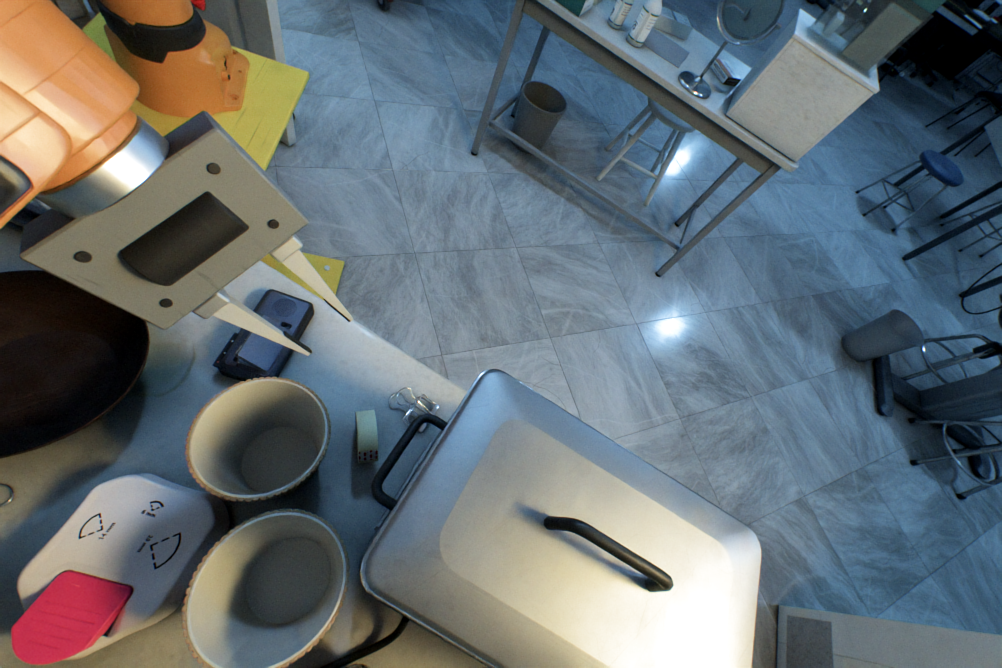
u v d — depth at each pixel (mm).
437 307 1599
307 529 367
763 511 1669
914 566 1797
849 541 1743
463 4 2691
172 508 358
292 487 334
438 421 339
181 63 678
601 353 1761
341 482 445
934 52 5592
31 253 215
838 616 1312
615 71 1522
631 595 281
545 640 253
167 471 400
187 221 238
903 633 1155
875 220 3268
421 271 1650
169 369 439
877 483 1953
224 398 351
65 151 182
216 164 237
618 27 1479
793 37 1239
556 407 332
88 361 418
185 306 271
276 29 1344
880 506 1892
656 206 2378
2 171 167
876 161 3851
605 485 311
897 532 1854
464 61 2404
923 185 3955
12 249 444
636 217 1998
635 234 2199
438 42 2405
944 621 1716
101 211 221
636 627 272
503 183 2040
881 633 1197
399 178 1832
